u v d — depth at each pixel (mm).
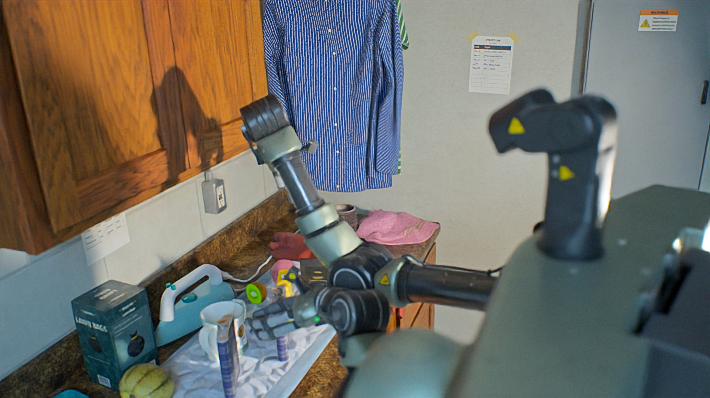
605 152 532
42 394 1250
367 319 873
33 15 808
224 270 1841
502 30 1871
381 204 2245
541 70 1871
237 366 1132
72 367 1326
